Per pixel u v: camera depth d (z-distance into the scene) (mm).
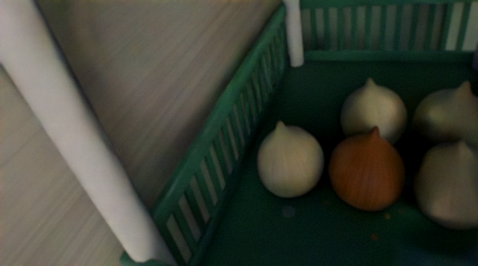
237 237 336
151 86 286
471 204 256
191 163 287
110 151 177
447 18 433
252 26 478
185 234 294
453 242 282
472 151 266
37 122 193
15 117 181
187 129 344
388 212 317
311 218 332
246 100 395
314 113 450
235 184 384
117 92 250
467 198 257
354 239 305
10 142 179
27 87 140
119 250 266
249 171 399
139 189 283
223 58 404
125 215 194
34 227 196
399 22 461
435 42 560
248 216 351
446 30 442
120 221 194
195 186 369
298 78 521
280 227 333
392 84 458
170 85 311
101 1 228
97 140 167
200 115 366
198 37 348
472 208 257
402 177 297
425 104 339
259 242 326
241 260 316
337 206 335
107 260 255
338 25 499
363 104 351
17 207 186
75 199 223
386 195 291
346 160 302
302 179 323
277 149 329
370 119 345
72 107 152
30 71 136
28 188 191
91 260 240
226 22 403
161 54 294
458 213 262
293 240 319
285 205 351
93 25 224
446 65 462
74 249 225
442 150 279
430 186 276
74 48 212
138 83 270
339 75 502
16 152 183
